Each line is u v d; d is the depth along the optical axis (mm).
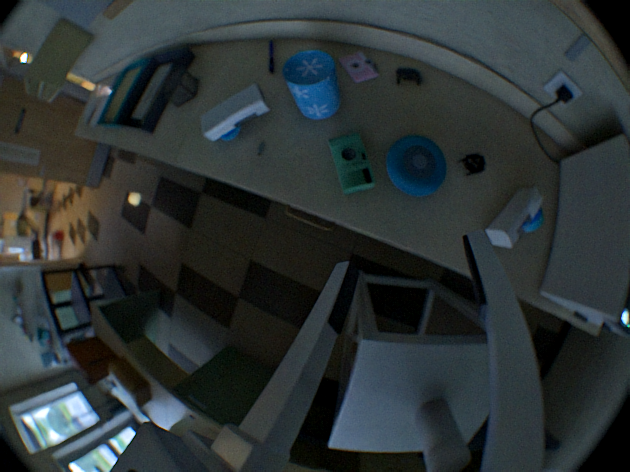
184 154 503
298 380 50
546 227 278
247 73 465
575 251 181
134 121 584
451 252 350
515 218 257
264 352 1398
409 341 378
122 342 853
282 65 441
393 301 1203
